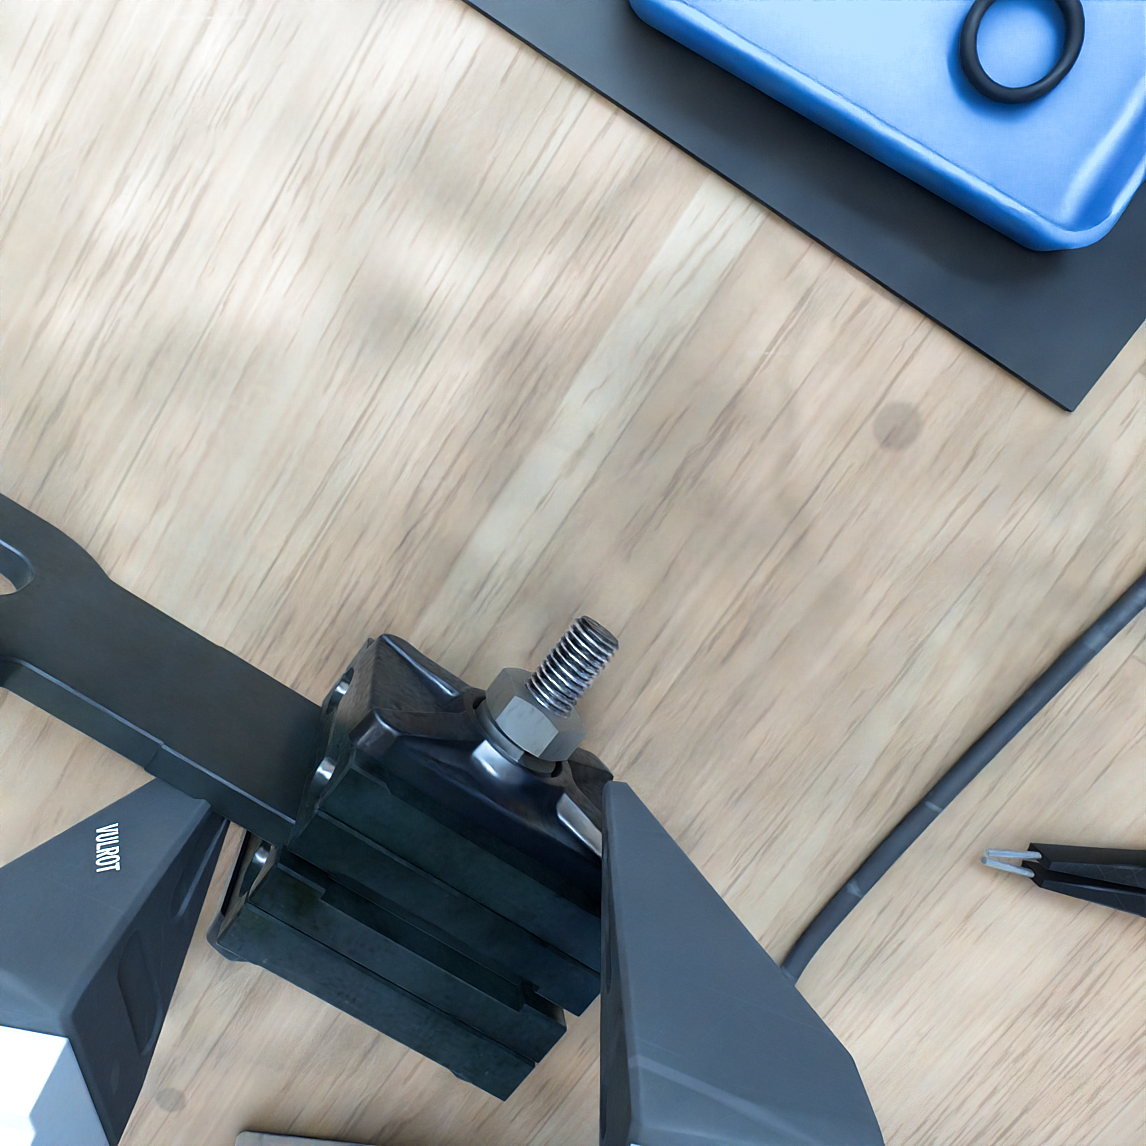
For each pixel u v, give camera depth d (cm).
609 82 15.0
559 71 15.2
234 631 17.5
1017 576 17.5
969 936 19.5
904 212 15.6
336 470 16.8
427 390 16.4
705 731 18.2
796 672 17.9
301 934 13.3
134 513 16.9
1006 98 14.5
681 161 15.6
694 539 17.2
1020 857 18.2
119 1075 10.9
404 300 16.1
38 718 17.9
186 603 17.4
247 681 16.3
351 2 14.9
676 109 15.1
